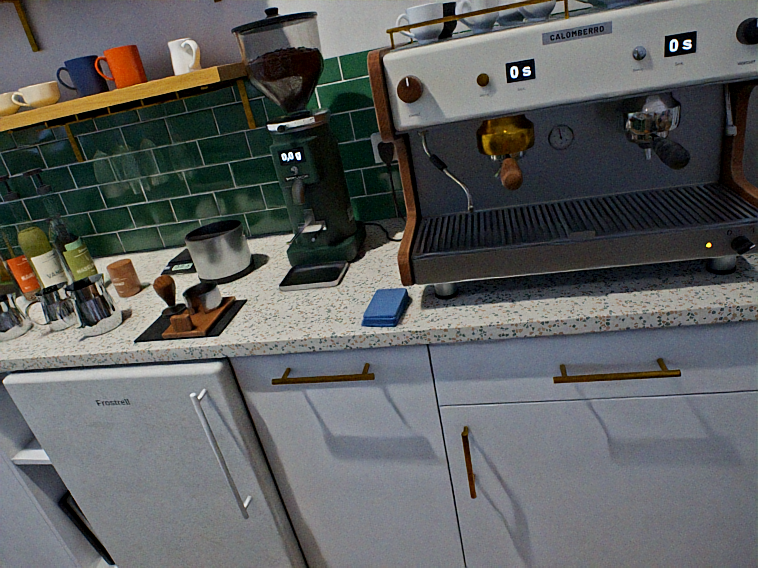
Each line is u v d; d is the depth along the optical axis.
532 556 1.137
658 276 0.900
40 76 1.453
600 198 0.984
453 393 0.967
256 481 1.116
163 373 1.020
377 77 0.819
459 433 1.009
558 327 0.846
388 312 0.925
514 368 0.920
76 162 1.551
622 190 0.991
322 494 1.158
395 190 1.423
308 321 1.000
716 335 0.826
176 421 1.073
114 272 1.273
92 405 1.097
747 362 0.838
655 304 0.823
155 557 1.325
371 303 0.970
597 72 0.772
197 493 1.171
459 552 1.171
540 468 1.015
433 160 0.929
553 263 0.857
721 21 0.714
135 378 1.037
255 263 1.351
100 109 1.312
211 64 1.358
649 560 1.083
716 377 0.860
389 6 1.225
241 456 1.087
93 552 1.543
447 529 1.142
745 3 0.699
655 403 0.903
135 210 1.591
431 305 0.964
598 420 0.940
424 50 0.802
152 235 1.622
